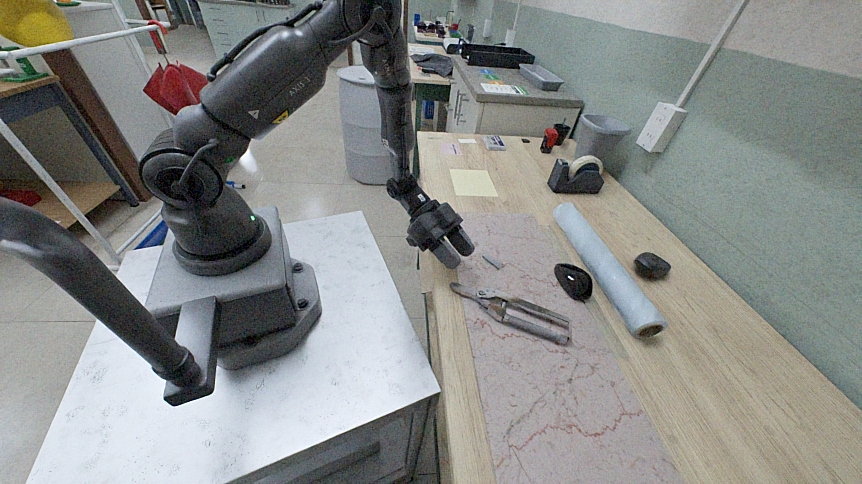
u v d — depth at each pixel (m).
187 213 0.383
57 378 1.098
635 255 0.725
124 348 0.513
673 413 0.450
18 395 1.047
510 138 1.232
